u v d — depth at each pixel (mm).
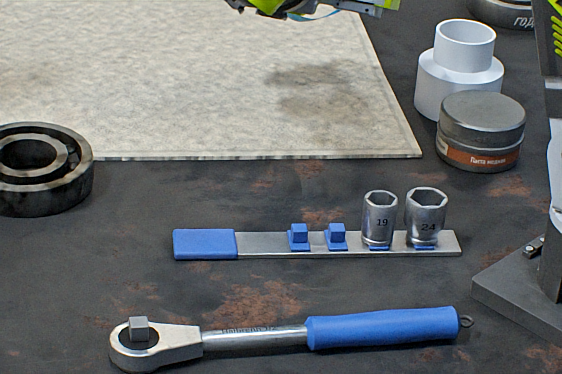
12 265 1057
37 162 1177
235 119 1270
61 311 1011
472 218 1157
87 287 1039
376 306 1041
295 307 1034
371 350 995
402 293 1058
